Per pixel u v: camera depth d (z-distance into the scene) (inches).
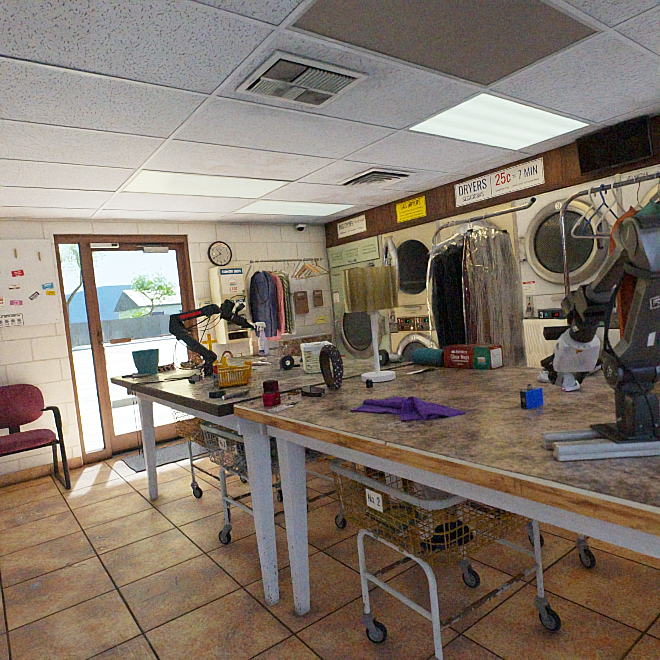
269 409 68.04
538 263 151.99
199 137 108.60
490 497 43.77
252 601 83.34
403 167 150.58
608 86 101.90
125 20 63.84
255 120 102.05
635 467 35.04
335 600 81.32
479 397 62.97
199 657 70.77
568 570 83.07
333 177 154.87
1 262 160.74
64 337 172.03
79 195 145.60
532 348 145.10
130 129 100.17
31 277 165.80
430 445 45.05
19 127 93.48
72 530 120.17
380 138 121.66
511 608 74.74
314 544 101.22
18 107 85.20
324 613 78.16
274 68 79.17
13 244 162.82
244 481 141.09
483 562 88.23
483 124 118.83
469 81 93.15
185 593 87.74
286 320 202.82
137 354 125.28
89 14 61.81
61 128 96.06
